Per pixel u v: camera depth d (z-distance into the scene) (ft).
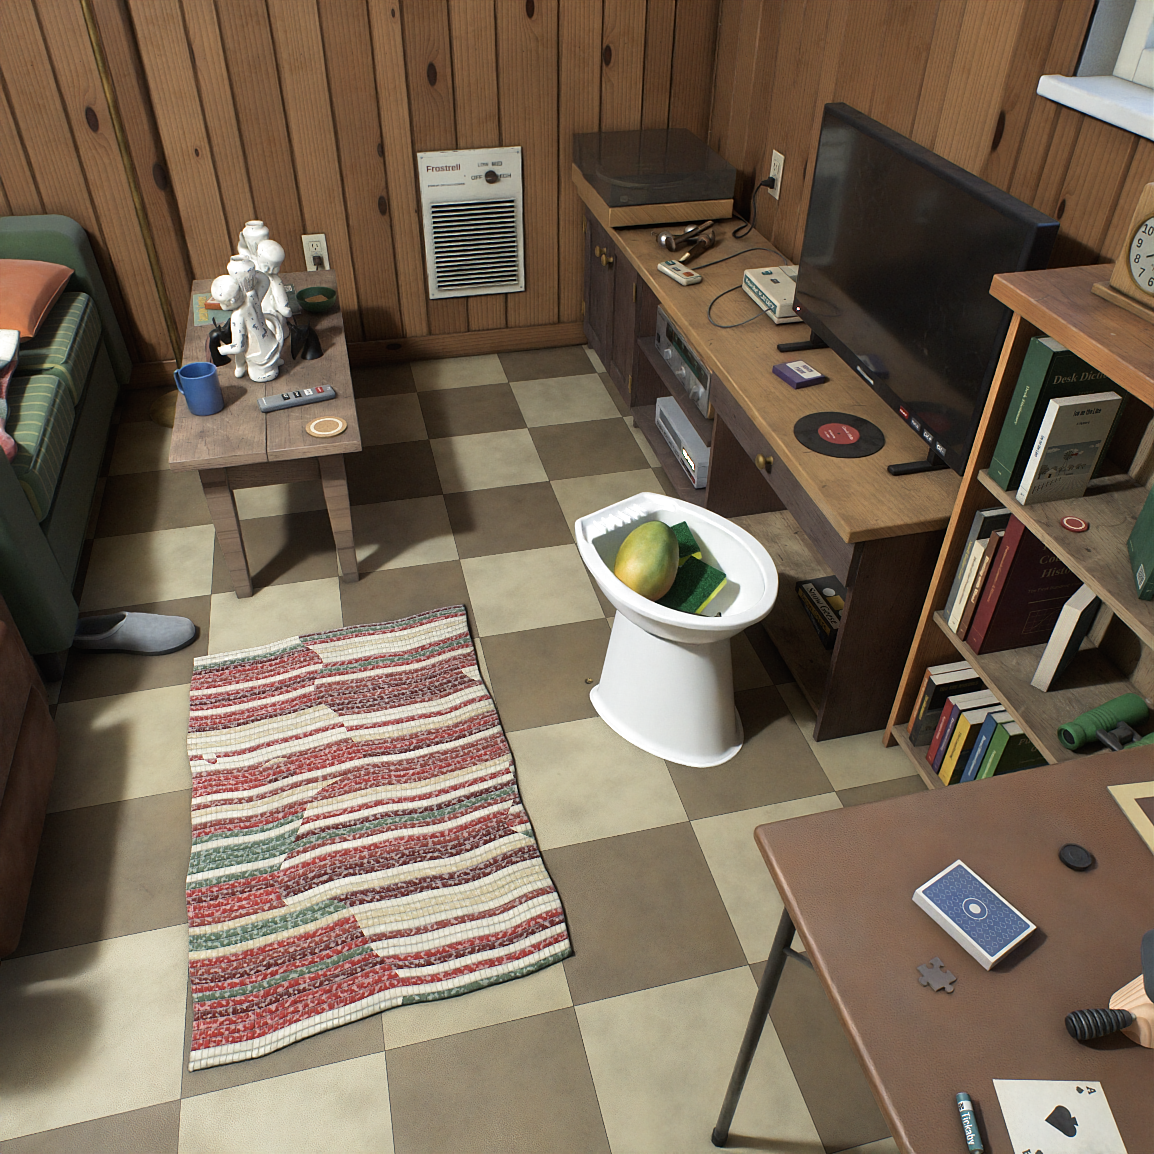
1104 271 4.729
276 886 5.767
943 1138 2.537
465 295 10.701
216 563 8.164
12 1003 5.215
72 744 6.617
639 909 5.700
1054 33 5.369
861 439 6.270
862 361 6.541
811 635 7.184
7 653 5.592
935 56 6.408
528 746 6.655
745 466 8.030
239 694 6.971
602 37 9.511
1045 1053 2.711
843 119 6.335
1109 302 4.442
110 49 8.581
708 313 7.729
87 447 8.230
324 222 9.916
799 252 8.665
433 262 10.391
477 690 7.009
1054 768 3.504
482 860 5.921
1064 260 5.542
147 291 9.904
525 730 6.767
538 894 5.731
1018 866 3.182
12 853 5.253
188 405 7.231
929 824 3.307
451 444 9.681
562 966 5.419
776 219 9.043
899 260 5.942
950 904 3.017
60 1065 4.968
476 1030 5.134
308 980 5.316
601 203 9.185
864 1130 4.776
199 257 9.828
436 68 9.300
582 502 8.927
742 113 9.388
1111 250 5.201
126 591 7.868
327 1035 5.104
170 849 5.978
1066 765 3.516
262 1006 5.195
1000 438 5.094
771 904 5.736
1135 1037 2.729
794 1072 4.987
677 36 9.650
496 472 9.298
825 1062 5.028
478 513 8.772
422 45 9.153
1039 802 3.385
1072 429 4.774
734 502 8.238
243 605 7.753
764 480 8.171
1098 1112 2.591
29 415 7.197
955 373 5.558
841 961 2.916
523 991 5.303
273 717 6.804
